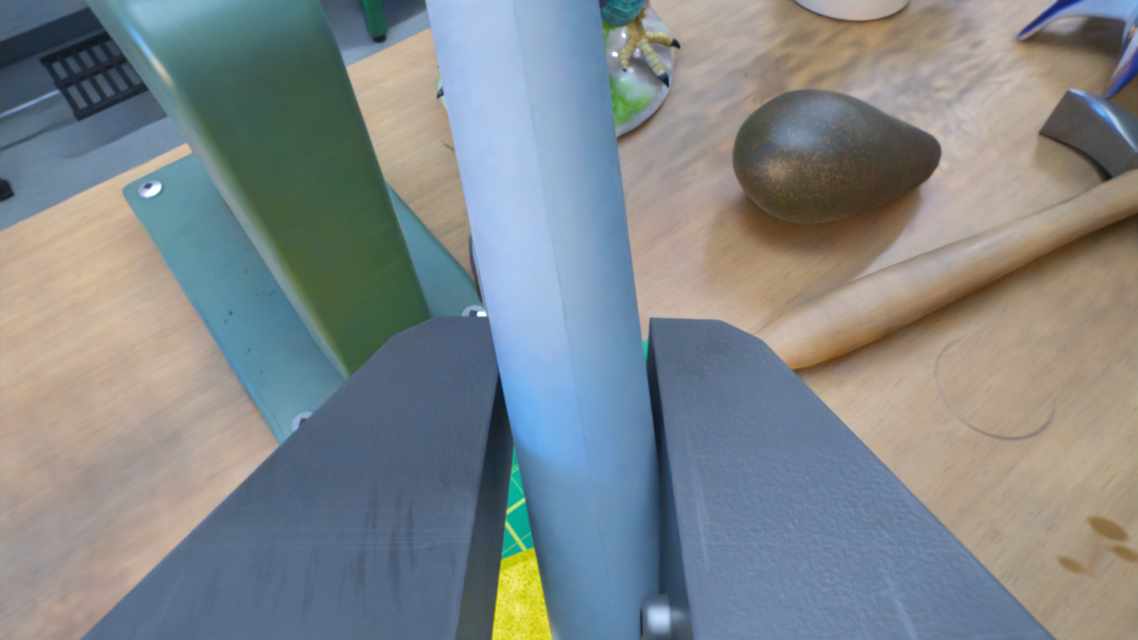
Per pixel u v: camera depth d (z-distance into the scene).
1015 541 0.293
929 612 0.063
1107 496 0.303
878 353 0.338
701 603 0.063
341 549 0.068
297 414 0.301
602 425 0.078
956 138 0.410
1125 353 0.339
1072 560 0.289
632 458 0.081
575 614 0.085
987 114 0.420
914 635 0.062
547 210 0.070
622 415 0.079
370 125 0.414
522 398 0.079
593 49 0.070
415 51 0.447
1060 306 0.352
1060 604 0.281
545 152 0.069
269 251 0.204
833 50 0.449
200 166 0.373
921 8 0.470
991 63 0.443
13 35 1.741
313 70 0.172
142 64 0.171
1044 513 0.299
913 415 0.322
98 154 1.625
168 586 0.064
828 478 0.077
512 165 0.069
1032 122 0.417
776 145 0.331
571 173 0.070
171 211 0.357
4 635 0.274
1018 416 0.322
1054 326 0.346
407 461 0.077
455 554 0.067
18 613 0.278
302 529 0.070
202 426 0.318
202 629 0.061
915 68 0.440
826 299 0.327
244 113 0.168
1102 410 0.323
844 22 0.463
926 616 0.063
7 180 1.584
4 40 1.734
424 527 0.070
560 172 0.070
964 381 0.331
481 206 0.073
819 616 0.063
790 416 0.085
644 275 0.360
